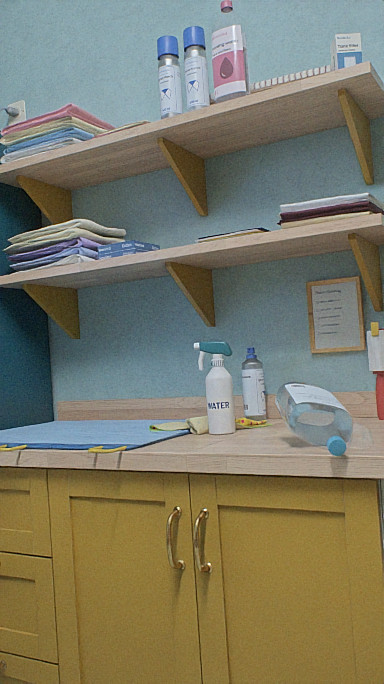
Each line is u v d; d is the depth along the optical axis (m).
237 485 1.240
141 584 1.361
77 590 1.446
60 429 1.832
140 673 1.365
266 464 1.187
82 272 1.809
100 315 2.136
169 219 2.001
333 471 1.125
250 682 1.240
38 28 2.254
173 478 1.310
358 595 1.128
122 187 2.087
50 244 1.900
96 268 1.770
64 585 1.455
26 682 1.525
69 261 1.847
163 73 1.679
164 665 1.336
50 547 1.474
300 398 1.243
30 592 1.516
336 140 1.741
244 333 1.881
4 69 2.335
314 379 1.779
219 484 1.259
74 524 1.448
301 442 1.306
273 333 1.837
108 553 1.403
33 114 2.270
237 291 1.890
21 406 2.078
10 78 2.321
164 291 2.013
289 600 1.199
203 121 1.627
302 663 1.188
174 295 1.996
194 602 1.290
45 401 2.180
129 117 2.070
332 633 1.160
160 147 1.737
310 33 1.773
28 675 1.512
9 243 2.082
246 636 1.243
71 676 1.448
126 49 2.073
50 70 2.229
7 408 2.024
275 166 1.828
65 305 2.117
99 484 1.403
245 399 1.760
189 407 1.951
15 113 2.279
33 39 2.266
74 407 2.169
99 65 2.126
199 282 1.850
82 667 1.442
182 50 1.972
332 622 1.160
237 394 1.894
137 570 1.366
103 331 2.131
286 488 1.191
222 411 1.521
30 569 1.505
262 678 1.228
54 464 1.436
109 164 1.927
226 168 1.903
